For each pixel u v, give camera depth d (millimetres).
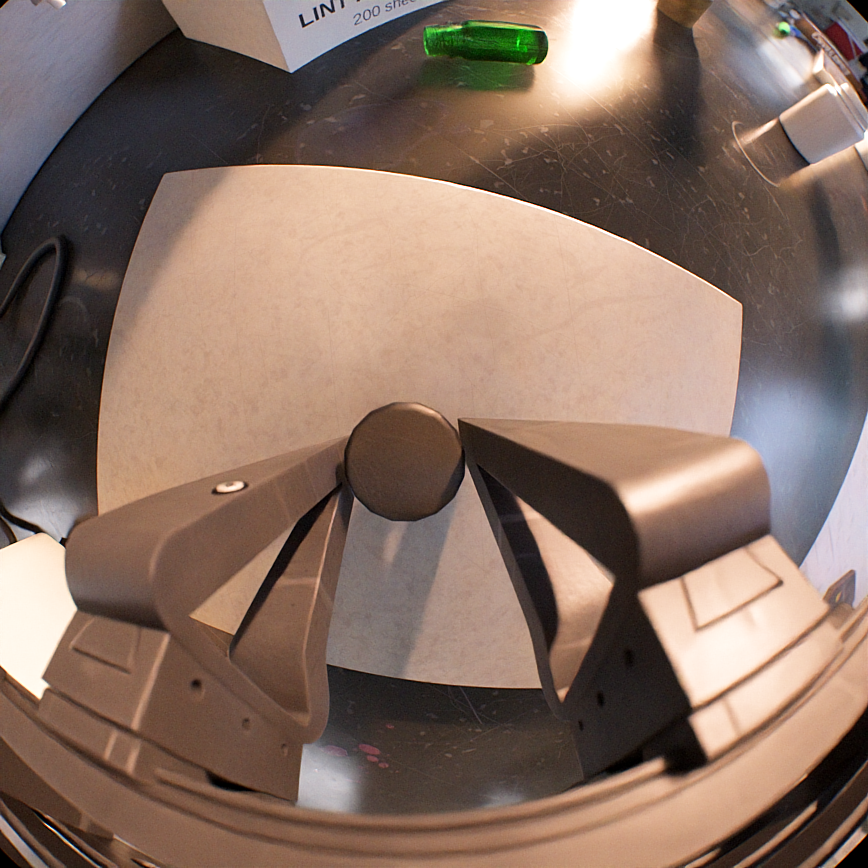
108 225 100
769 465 119
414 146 103
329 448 80
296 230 96
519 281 100
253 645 54
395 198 96
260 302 98
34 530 111
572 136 104
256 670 52
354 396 101
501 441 62
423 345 101
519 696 124
